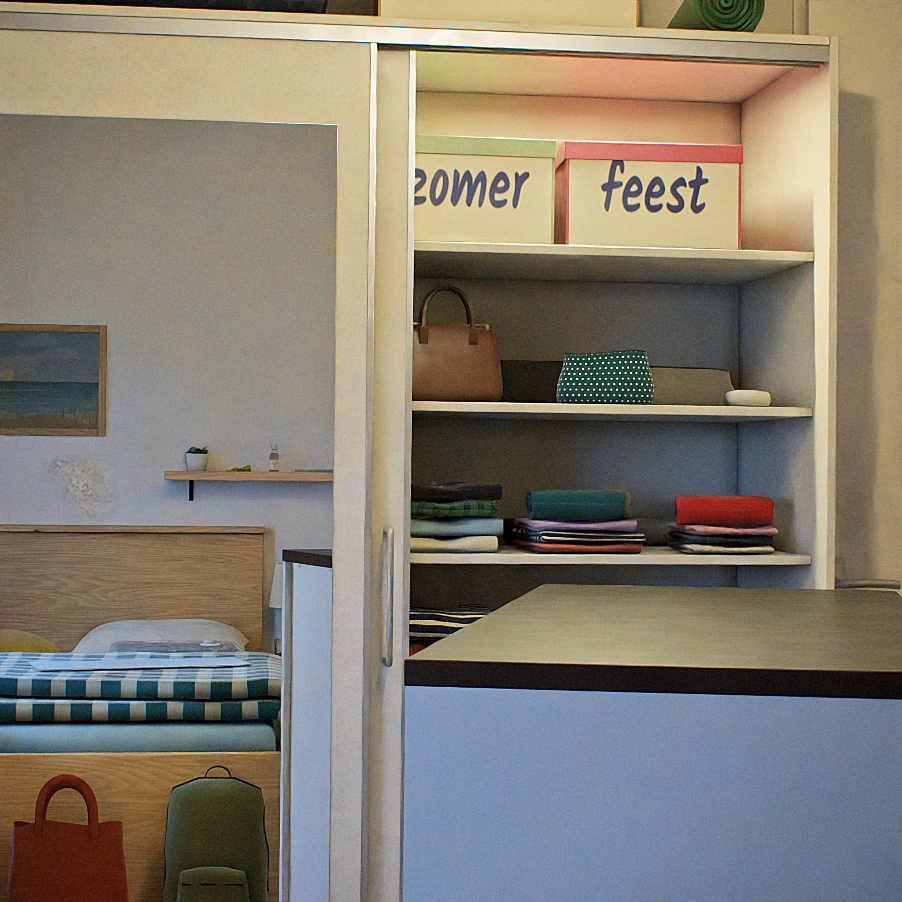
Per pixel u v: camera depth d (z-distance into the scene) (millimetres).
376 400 3587
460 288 4175
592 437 4210
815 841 2077
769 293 4036
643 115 4232
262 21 3528
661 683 2102
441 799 2139
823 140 3700
